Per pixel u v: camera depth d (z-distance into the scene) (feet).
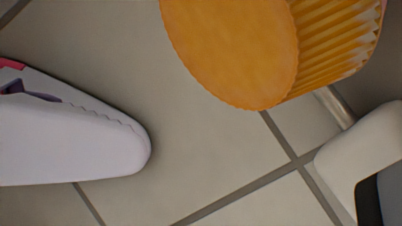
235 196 1.207
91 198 1.365
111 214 1.355
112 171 1.237
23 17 1.292
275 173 1.155
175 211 1.279
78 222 1.403
